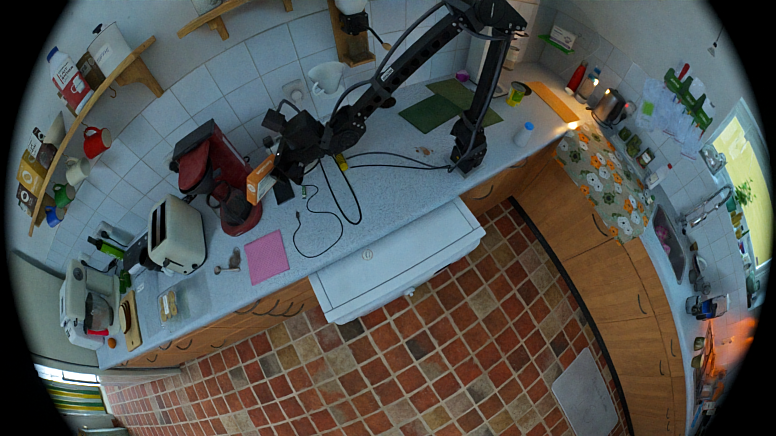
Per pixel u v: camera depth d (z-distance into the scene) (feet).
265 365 4.031
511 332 4.203
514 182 4.153
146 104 1.343
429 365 4.043
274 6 1.469
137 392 2.827
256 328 3.579
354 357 4.174
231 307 1.932
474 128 1.816
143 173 1.847
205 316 1.864
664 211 2.128
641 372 2.029
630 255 2.432
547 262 4.832
